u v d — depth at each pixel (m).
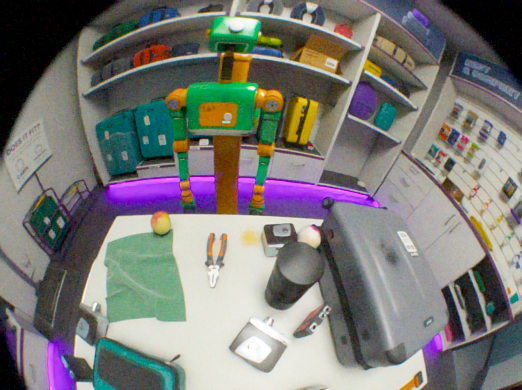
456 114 0.651
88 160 0.990
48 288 0.387
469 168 0.797
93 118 0.595
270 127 0.526
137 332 0.305
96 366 0.145
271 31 0.639
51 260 0.542
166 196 1.385
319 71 0.809
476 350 0.832
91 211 1.042
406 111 1.103
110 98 0.660
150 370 0.207
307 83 1.153
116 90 0.631
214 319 0.396
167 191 1.431
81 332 0.185
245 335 0.343
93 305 0.260
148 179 1.343
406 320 0.261
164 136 1.106
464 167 0.859
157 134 1.067
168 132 1.091
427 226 1.200
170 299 0.384
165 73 0.770
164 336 0.328
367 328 0.289
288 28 0.548
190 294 0.419
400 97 0.924
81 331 0.186
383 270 0.325
